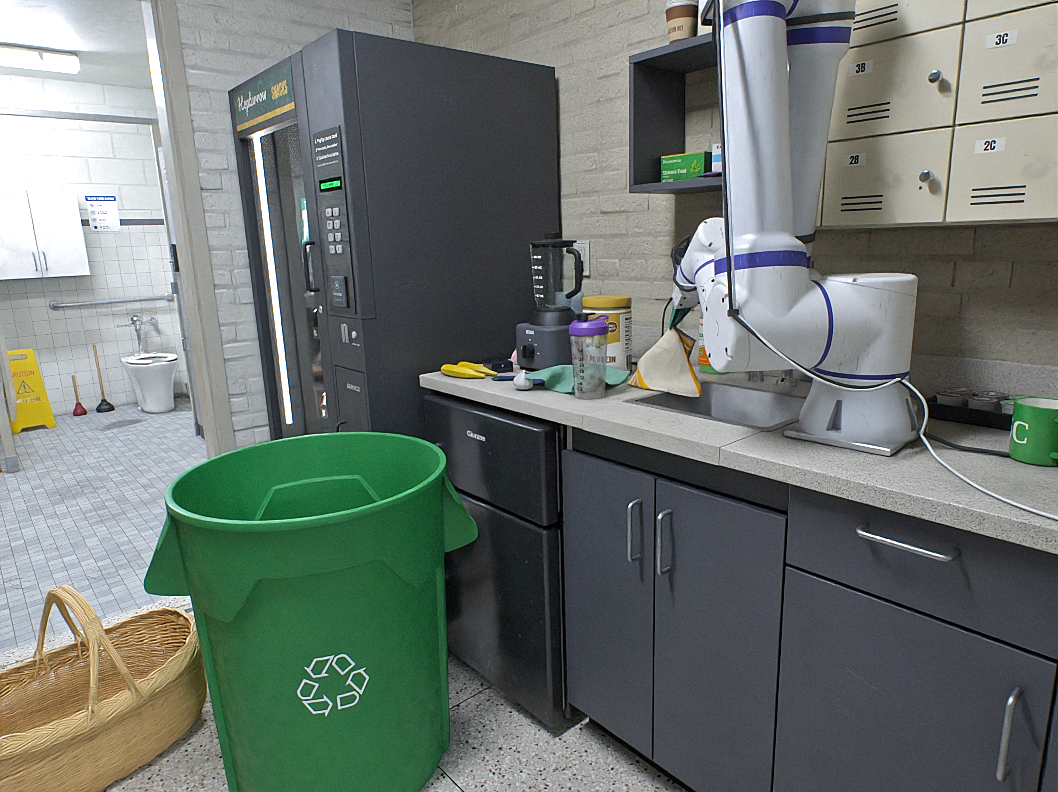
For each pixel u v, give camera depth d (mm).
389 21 2753
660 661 1497
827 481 1092
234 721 1499
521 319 2271
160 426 5121
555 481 1650
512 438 1686
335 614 1396
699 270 1435
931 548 1021
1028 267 1368
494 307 2190
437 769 1709
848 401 1200
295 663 1403
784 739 1282
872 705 1136
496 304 2193
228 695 1486
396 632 1489
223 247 2471
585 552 1626
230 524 1302
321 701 1432
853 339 1161
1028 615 939
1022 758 975
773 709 1290
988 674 991
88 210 5500
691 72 1873
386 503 1380
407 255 1957
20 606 2570
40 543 3123
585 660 1697
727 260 1125
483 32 2495
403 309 1975
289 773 1474
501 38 2424
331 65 1778
